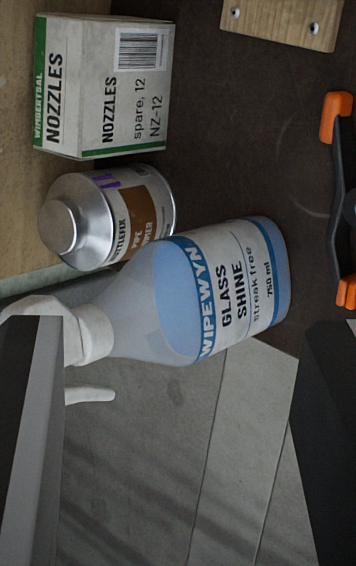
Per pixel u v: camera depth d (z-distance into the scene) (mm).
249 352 1798
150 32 639
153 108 669
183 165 689
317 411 104
